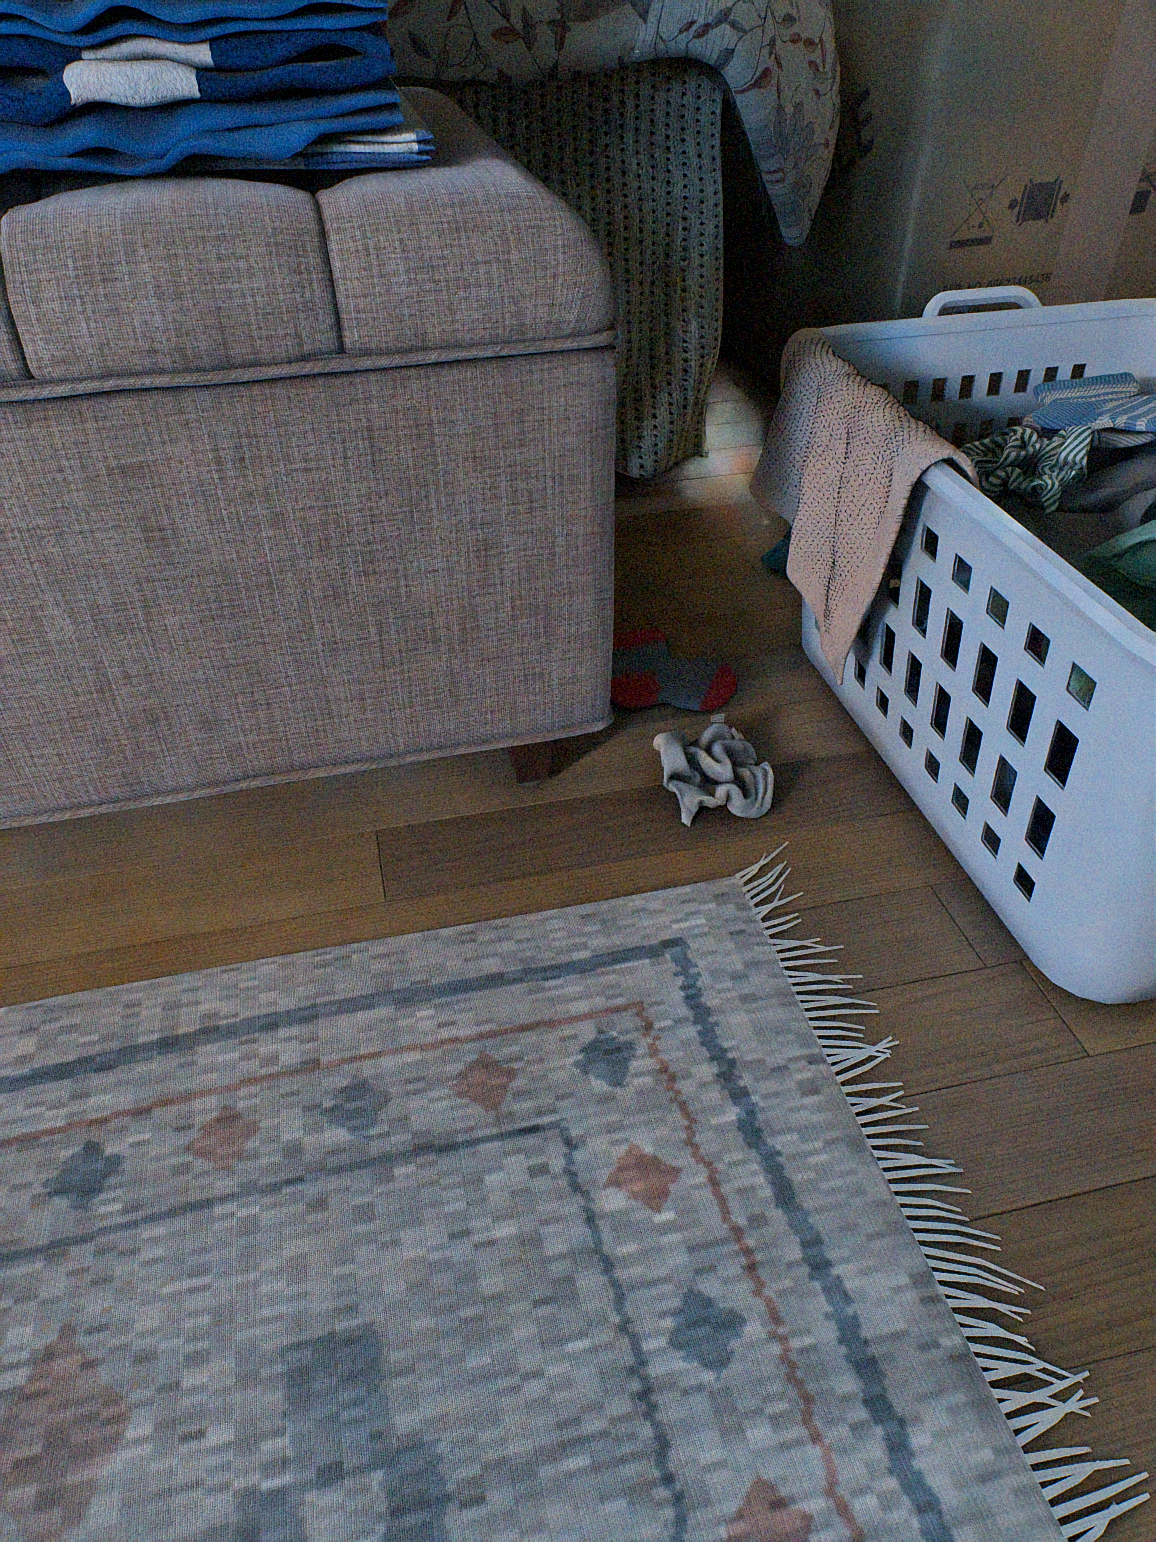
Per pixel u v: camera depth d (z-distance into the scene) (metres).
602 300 0.634
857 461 0.780
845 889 0.818
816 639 1.021
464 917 0.797
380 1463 0.516
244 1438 0.525
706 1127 0.654
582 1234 0.603
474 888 0.820
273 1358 0.553
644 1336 0.561
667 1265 0.589
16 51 0.571
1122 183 1.326
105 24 0.578
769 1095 0.671
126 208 0.581
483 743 0.812
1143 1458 0.523
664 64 1.098
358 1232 0.604
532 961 0.757
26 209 0.585
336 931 0.787
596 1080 0.681
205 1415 0.533
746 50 0.987
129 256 0.569
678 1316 0.568
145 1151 0.644
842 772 0.926
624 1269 0.588
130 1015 0.722
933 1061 0.698
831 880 0.825
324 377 0.623
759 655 1.069
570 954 0.762
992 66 1.181
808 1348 0.556
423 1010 0.724
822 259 1.442
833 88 1.114
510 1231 0.604
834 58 1.103
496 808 0.892
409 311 0.607
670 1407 0.535
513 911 0.801
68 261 0.564
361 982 0.742
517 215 0.613
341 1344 0.558
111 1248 0.599
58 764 0.727
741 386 1.650
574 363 0.653
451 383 0.641
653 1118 0.659
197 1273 0.587
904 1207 0.621
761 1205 0.616
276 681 0.732
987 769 0.752
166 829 0.873
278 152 0.618
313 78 0.615
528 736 0.819
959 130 1.212
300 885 0.823
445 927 0.789
